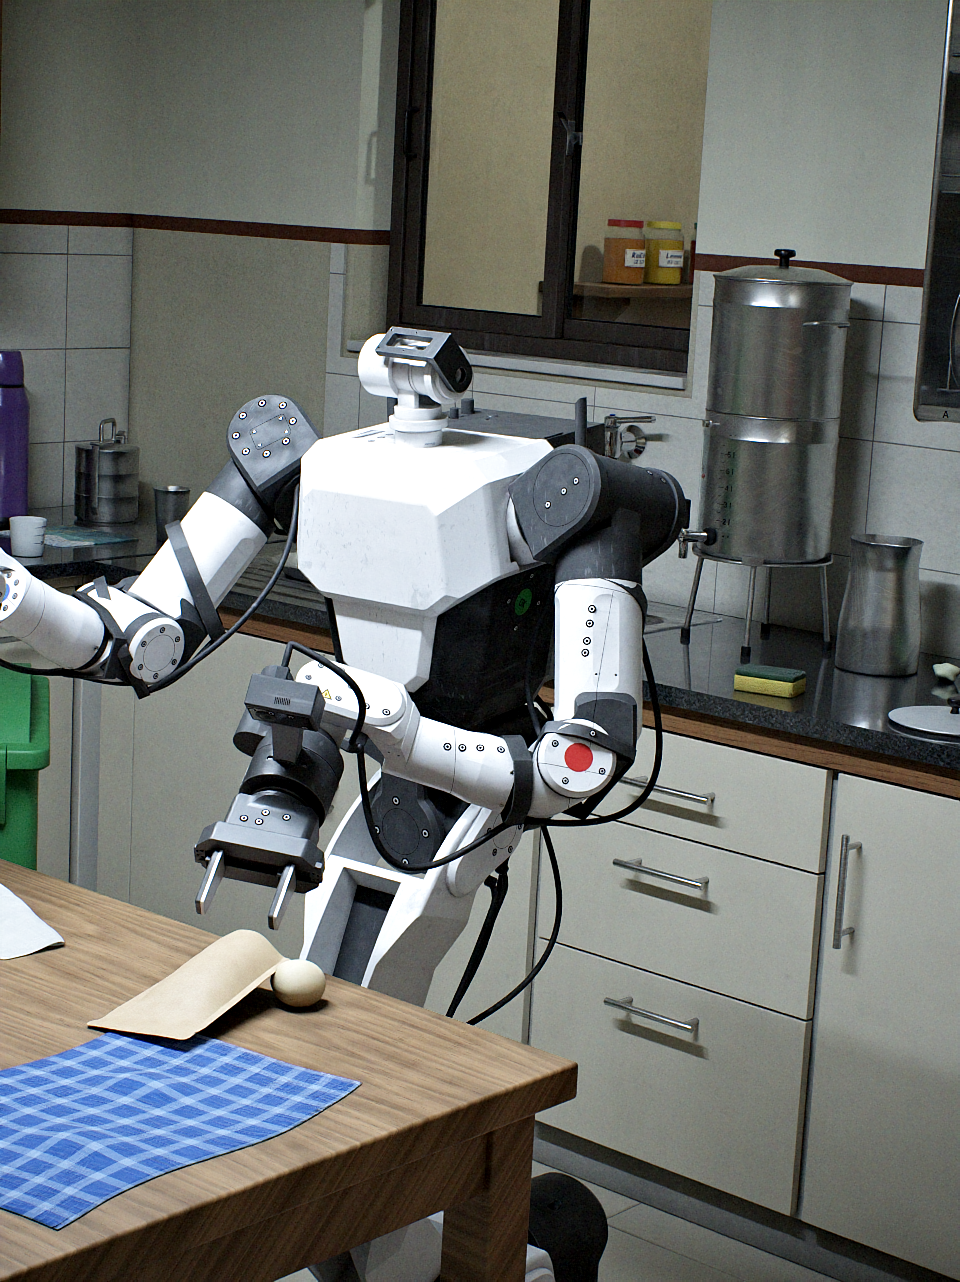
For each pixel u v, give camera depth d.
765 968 3.566
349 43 4.712
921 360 3.623
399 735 2.349
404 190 4.792
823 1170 3.535
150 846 4.479
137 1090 1.936
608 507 2.413
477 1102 1.970
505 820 2.402
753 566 3.865
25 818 3.421
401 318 4.846
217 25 4.953
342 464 2.556
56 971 2.230
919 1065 3.404
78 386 5.149
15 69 4.902
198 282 5.074
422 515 2.474
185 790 4.396
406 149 4.743
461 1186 2.025
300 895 4.221
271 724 2.355
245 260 4.972
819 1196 3.544
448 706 2.560
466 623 2.520
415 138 4.768
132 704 4.470
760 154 4.103
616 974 3.759
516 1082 2.013
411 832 2.641
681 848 3.647
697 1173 3.693
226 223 4.998
